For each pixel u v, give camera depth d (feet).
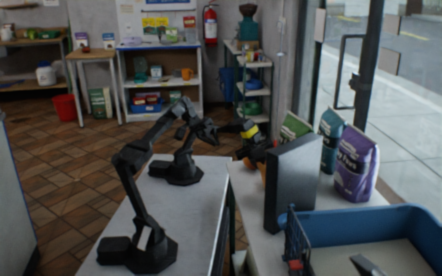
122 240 4.367
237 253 6.159
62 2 15.726
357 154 4.199
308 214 3.521
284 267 3.491
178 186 5.806
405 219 3.671
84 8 12.837
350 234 3.650
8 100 16.317
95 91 13.418
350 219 3.605
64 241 7.305
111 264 4.217
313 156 3.927
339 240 3.656
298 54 8.732
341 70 6.223
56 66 16.835
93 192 9.003
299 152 3.723
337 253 3.505
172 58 13.856
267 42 10.886
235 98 11.894
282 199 3.796
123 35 13.308
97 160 10.615
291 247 3.390
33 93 17.196
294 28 8.625
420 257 3.386
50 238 7.392
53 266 6.640
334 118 4.939
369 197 4.456
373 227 3.656
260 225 4.089
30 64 16.650
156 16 13.167
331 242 3.653
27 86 15.572
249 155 4.456
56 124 13.382
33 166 10.338
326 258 3.446
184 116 4.308
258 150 4.179
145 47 12.337
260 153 4.151
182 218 5.024
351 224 3.621
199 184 5.849
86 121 13.612
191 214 5.105
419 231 3.575
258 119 10.787
